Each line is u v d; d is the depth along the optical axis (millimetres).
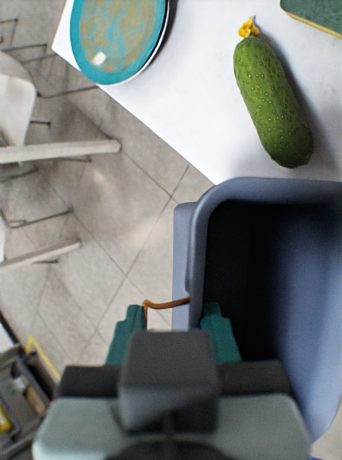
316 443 1390
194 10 368
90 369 140
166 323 1838
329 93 302
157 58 419
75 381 132
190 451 90
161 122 440
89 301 2271
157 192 1661
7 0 2154
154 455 89
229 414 111
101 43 457
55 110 2040
